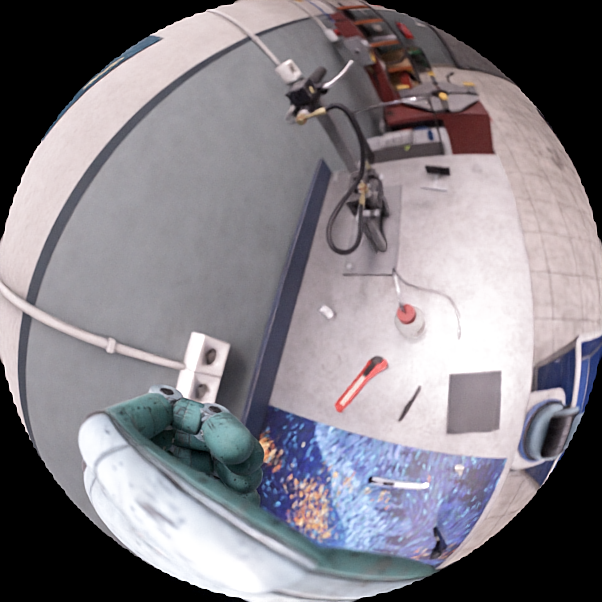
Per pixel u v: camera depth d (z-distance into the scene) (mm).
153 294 410
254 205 613
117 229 340
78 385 281
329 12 976
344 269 673
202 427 93
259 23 486
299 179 769
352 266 662
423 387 461
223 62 441
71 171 239
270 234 671
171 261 438
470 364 423
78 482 213
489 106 1514
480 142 1137
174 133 396
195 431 93
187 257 467
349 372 563
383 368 513
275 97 634
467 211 538
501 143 1360
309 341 655
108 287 336
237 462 84
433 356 474
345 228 737
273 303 665
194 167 453
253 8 412
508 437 314
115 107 266
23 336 190
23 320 193
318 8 817
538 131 1074
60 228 248
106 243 326
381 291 598
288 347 683
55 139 173
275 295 672
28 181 149
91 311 310
